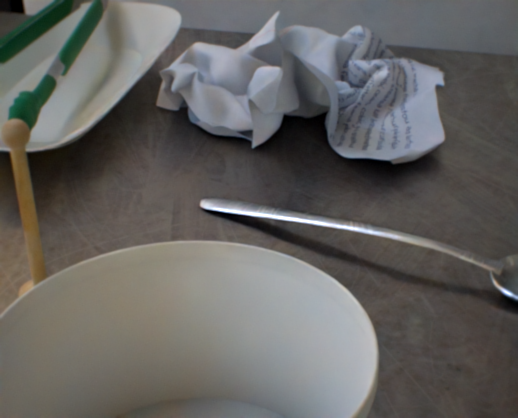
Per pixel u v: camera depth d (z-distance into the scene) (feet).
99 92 2.438
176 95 2.401
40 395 1.482
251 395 1.600
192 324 1.578
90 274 1.513
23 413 1.446
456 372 1.658
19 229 2.032
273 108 2.173
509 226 1.983
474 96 2.415
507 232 1.967
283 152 2.237
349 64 2.390
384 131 2.287
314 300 1.483
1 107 2.393
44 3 3.068
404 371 1.664
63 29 2.664
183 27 2.797
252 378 1.589
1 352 1.403
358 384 1.403
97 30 2.668
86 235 2.007
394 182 2.124
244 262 1.531
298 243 1.961
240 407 1.600
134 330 1.566
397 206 2.052
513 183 2.106
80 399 1.546
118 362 1.571
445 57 2.588
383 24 2.819
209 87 2.244
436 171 2.153
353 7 2.820
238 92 2.346
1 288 1.879
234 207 2.040
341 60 2.435
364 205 2.059
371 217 2.024
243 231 2.000
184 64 2.304
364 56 2.404
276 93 2.154
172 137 2.307
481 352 1.695
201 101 2.256
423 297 1.816
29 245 1.675
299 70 2.252
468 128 2.295
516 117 2.328
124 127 2.352
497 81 2.473
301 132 2.306
